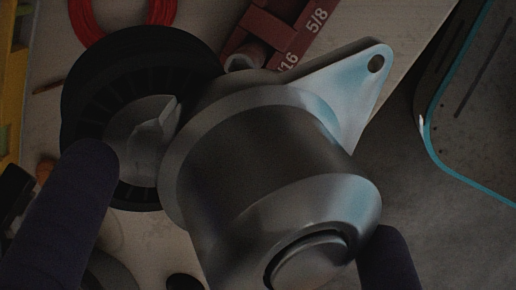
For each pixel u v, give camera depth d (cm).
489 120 83.8
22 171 27.9
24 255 6.8
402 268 10.8
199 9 34.4
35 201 8.3
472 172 89.2
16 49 36.4
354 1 32.1
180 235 44.3
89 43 35.6
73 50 37.9
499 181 88.8
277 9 32.8
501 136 84.7
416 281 10.6
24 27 37.1
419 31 32.1
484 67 79.6
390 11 31.9
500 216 120.2
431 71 93.1
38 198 8.3
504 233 122.2
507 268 127.2
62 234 7.6
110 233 46.2
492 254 126.0
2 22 33.3
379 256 11.3
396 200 124.1
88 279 41.8
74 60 38.3
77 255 7.7
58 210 8.0
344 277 138.9
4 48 34.4
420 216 124.9
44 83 39.9
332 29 33.3
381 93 34.7
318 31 33.0
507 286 130.1
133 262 47.3
